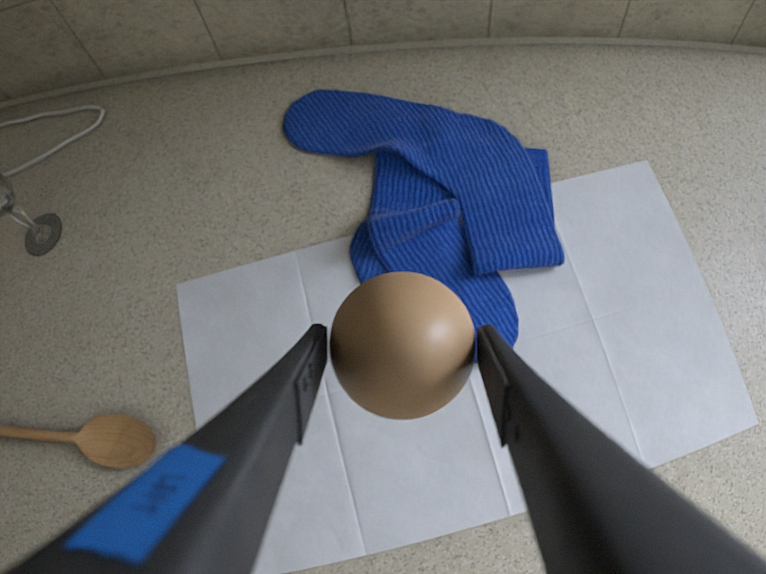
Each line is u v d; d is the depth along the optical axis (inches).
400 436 18.72
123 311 21.19
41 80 24.66
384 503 18.01
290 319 20.46
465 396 19.00
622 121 22.25
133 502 2.74
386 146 21.58
